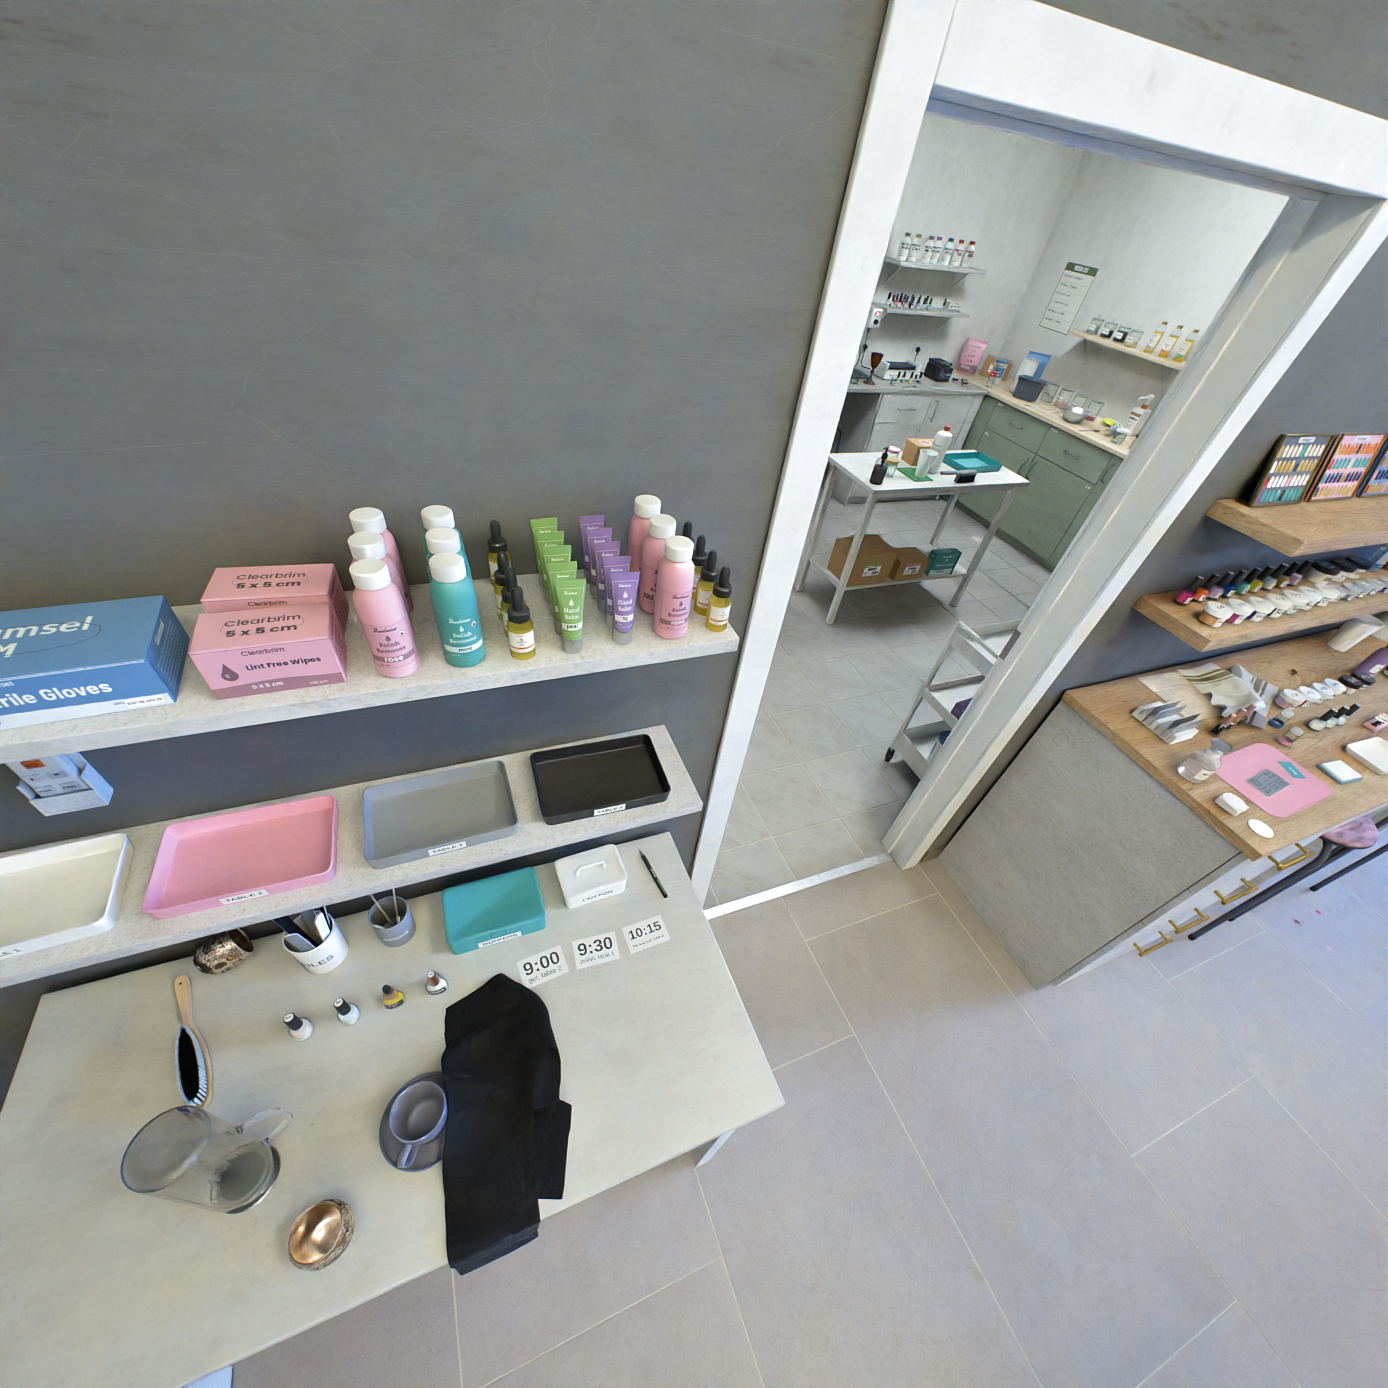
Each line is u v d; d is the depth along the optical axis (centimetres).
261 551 67.6
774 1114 168.1
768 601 101.5
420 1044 103.8
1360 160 83.6
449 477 69.5
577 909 125.4
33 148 43.0
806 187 62.4
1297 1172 173.6
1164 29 64.4
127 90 42.8
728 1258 144.9
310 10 43.3
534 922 117.7
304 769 91.6
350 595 73.7
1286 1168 174.0
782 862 229.4
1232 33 67.1
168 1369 74.5
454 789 98.6
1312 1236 162.7
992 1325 142.0
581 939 120.7
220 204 48.2
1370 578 169.8
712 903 213.2
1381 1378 143.6
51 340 50.0
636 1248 144.2
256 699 59.5
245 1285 80.5
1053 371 466.9
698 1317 136.9
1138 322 406.9
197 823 86.5
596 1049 106.6
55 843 84.0
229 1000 105.1
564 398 68.1
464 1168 91.1
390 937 111.6
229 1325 77.8
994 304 473.8
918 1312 142.0
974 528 485.8
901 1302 142.9
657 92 53.1
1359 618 207.7
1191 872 150.8
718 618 75.7
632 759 108.2
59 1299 77.6
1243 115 72.9
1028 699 166.8
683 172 57.7
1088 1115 177.8
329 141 48.0
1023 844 198.1
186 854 84.8
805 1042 183.0
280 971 109.5
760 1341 135.3
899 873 232.3
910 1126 170.0
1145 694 175.8
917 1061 183.0
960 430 474.0
